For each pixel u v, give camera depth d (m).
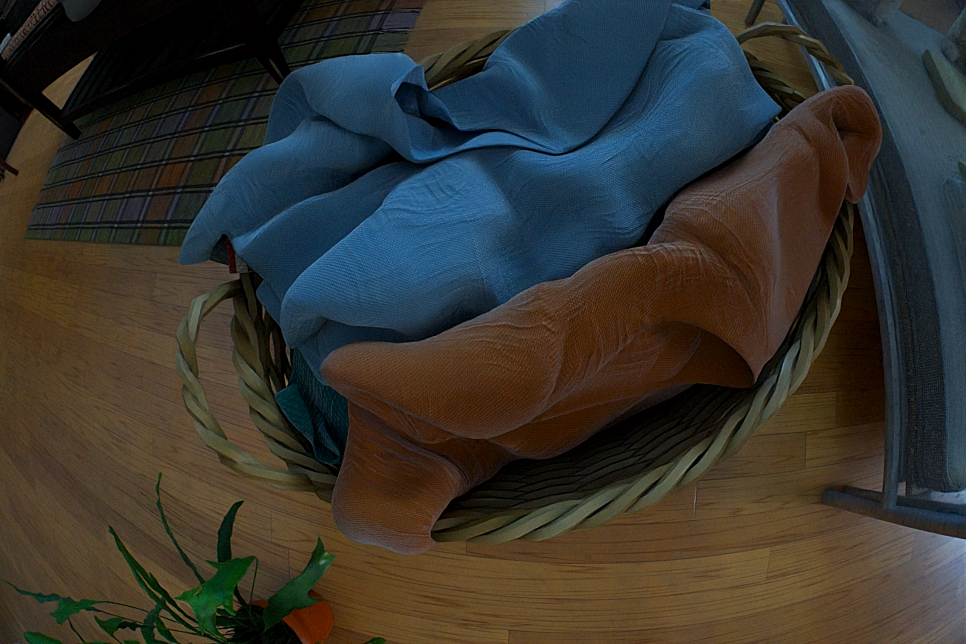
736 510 0.432
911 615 0.330
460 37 0.683
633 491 0.216
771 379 0.246
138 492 0.396
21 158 0.694
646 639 0.374
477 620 0.385
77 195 0.585
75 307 0.496
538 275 0.266
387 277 0.209
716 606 0.386
